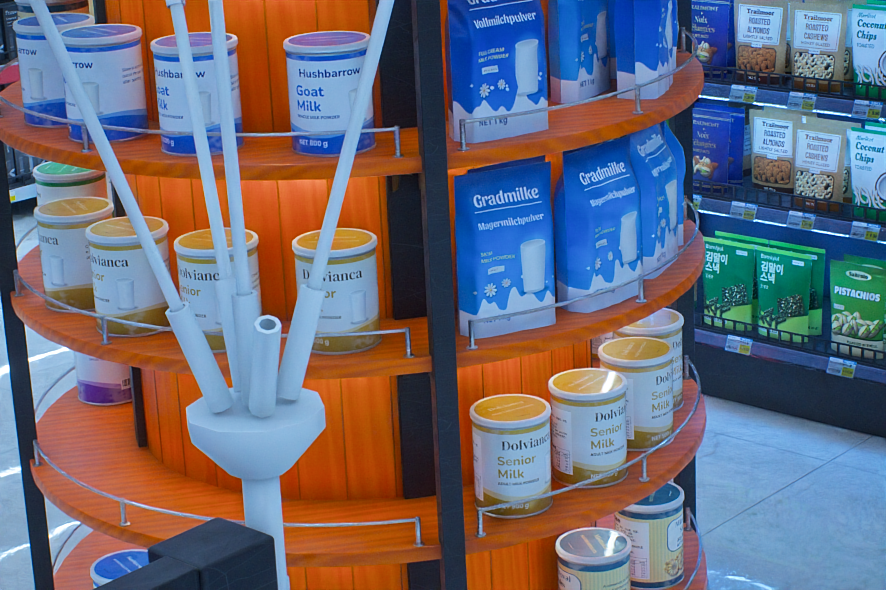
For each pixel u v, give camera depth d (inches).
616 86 132.52
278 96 123.39
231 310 29.74
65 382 207.09
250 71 123.37
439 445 121.12
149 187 131.12
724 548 162.00
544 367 134.53
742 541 163.11
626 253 128.31
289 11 121.60
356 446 129.87
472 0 117.61
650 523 142.32
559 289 127.72
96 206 131.66
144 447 141.46
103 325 124.66
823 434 184.23
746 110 192.49
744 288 188.86
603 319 125.26
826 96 175.40
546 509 127.91
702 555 149.02
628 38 127.49
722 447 182.35
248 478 29.28
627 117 123.63
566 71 127.72
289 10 121.58
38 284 137.94
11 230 135.50
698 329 191.41
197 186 127.64
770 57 180.09
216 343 122.27
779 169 185.54
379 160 116.08
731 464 178.49
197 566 28.45
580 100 120.64
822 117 193.64
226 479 133.42
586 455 130.31
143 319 125.88
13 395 138.74
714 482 174.83
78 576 150.44
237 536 29.32
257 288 123.11
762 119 186.24
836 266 182.00
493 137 119.46
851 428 184.50
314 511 129.46
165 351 123.18
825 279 198.14
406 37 121.99
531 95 120.39
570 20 126.70
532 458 126.11
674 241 136.10
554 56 127.89
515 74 119.51
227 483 133.47
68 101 123.55
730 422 188.11
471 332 120.68
